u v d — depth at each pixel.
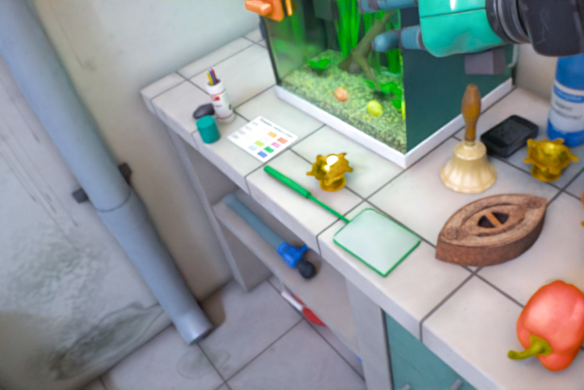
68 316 1.346
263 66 1.124
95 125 1.145
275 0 0.804
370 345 0.869
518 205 0.643
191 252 1.521
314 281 1.107
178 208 1.409
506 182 0.727
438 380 0.720
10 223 1.123
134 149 1.237
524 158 0.707
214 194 1.343
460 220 0.644
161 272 1.341
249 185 0.856
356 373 1.372
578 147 0.749
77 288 1.323
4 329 1.234
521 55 0.863
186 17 1.160
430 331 0.585
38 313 1.281
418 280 0.635
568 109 0.708
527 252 0.633
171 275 1.376
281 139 0.906
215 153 0.922
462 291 0.611
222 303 1.632
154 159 1.286
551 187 0.703
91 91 1.103
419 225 0.700
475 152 0.704
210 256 1.580
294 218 0.760
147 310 1.520
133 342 1.547
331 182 0.750
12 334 1.257
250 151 0.897
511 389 0.513
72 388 1.475
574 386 0.498
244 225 1.278
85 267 1.309
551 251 0.627
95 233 1.280
